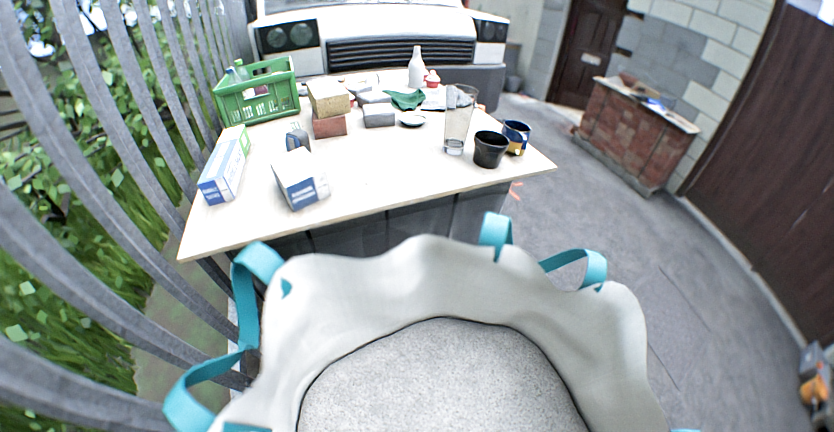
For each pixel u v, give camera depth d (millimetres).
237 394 595
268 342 320
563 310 506
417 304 614
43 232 153
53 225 1243
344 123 727
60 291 170
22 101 109
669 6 1229
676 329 986
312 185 508
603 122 2048
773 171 894
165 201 488
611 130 1994
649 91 1733
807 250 637
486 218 446
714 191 1507
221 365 356
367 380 606
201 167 719
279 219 505
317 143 723
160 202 465
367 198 553
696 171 1650
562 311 511
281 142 735
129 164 364
